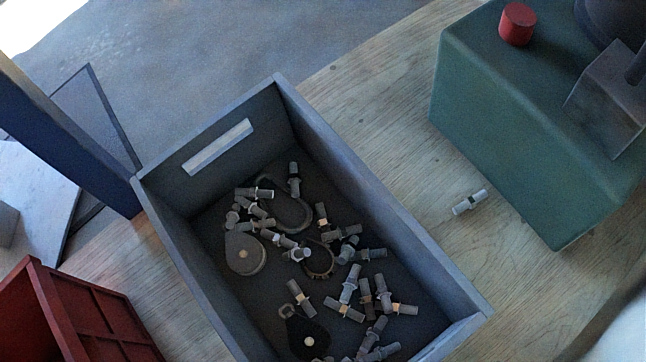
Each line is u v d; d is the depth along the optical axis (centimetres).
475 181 58.7
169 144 86.7
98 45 103.2
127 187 56.3
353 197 54.4
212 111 88.7
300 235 58.0
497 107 45.0
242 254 55.5
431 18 71.3
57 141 41.7
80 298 44.1
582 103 36.1
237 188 59.2
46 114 38.1
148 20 103.9
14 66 34.3
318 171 61.4
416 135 62.5
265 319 54.0
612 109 32.8
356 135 63.5
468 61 44.1
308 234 58.0
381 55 68.9
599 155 37.2
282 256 56.2
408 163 60.9
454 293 41.5
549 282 51.9
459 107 52.3
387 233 50.8
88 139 48.9
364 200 50.0
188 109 89.7
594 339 50.2
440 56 48.3
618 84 32.3
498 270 53.5
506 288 52.4
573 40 43.0
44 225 80.9
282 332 53.2
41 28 112.8
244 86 90.2
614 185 35.8
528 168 46.8
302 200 59.0
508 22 40.9
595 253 52.4
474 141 54.4
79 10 112.3
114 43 102.3
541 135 40.9
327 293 54.6
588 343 51.0
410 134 62.6
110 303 51.3
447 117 56.7
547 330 49.4
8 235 79.2
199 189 56.0
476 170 59.3
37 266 37.8
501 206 56.9
